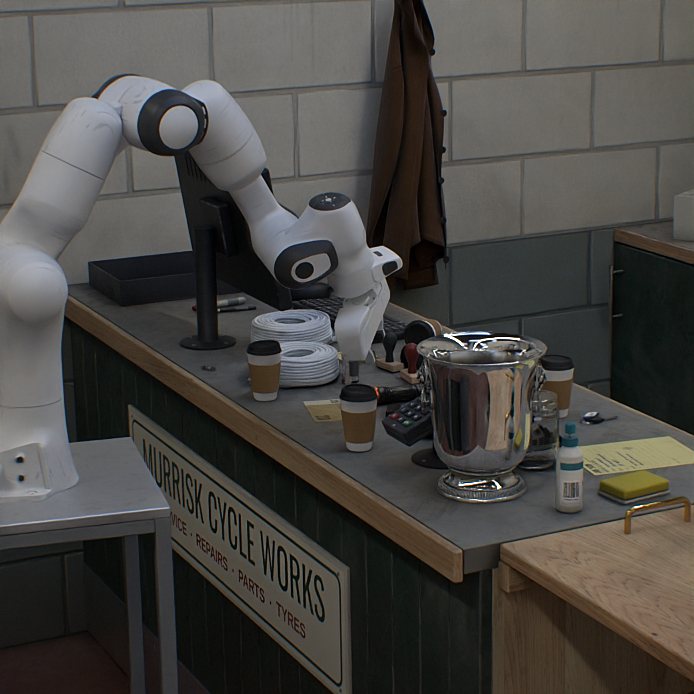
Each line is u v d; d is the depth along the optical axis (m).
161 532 2.755
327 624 3.179
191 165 3.843
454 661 2.771
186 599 3.879
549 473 2.960
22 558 4.494
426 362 2.815
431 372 2.808
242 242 3.694
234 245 3.730
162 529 2.754
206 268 3.750
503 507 2.806
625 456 3.036
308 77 4.548
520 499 2.841
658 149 5.084
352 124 4.633
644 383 5.028
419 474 2.965
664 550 2.620
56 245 2.809
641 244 4.955
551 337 5.062
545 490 2.880
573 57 4.885
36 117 4.257
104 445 3.050
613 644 2.804
